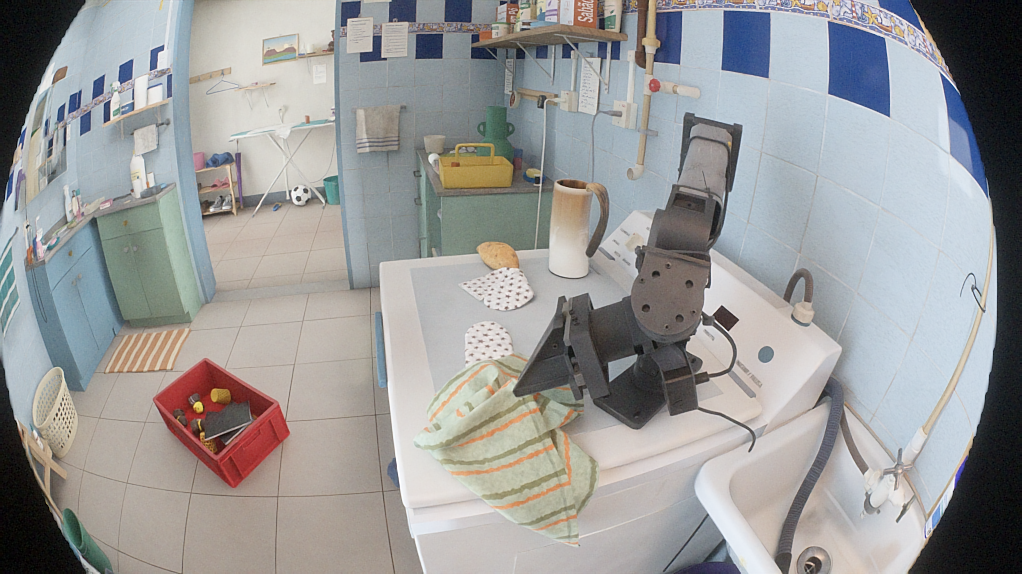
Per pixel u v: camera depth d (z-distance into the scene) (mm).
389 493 1365
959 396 244
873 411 468
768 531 475
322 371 1924
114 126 1625
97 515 819
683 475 489
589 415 507
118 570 637
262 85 3372
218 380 1655
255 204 4146
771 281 731
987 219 149
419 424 486
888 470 323
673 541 622
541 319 696
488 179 1614
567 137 1593
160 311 2022
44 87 594
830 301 584
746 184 768
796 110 592
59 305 1220
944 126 240
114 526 839
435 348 618
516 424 455
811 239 618
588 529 489
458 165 1589
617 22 1056
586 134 1441
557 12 1187
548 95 1673
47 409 1022
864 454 440
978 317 200
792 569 397
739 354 601
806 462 519
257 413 1592
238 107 3602
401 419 491
